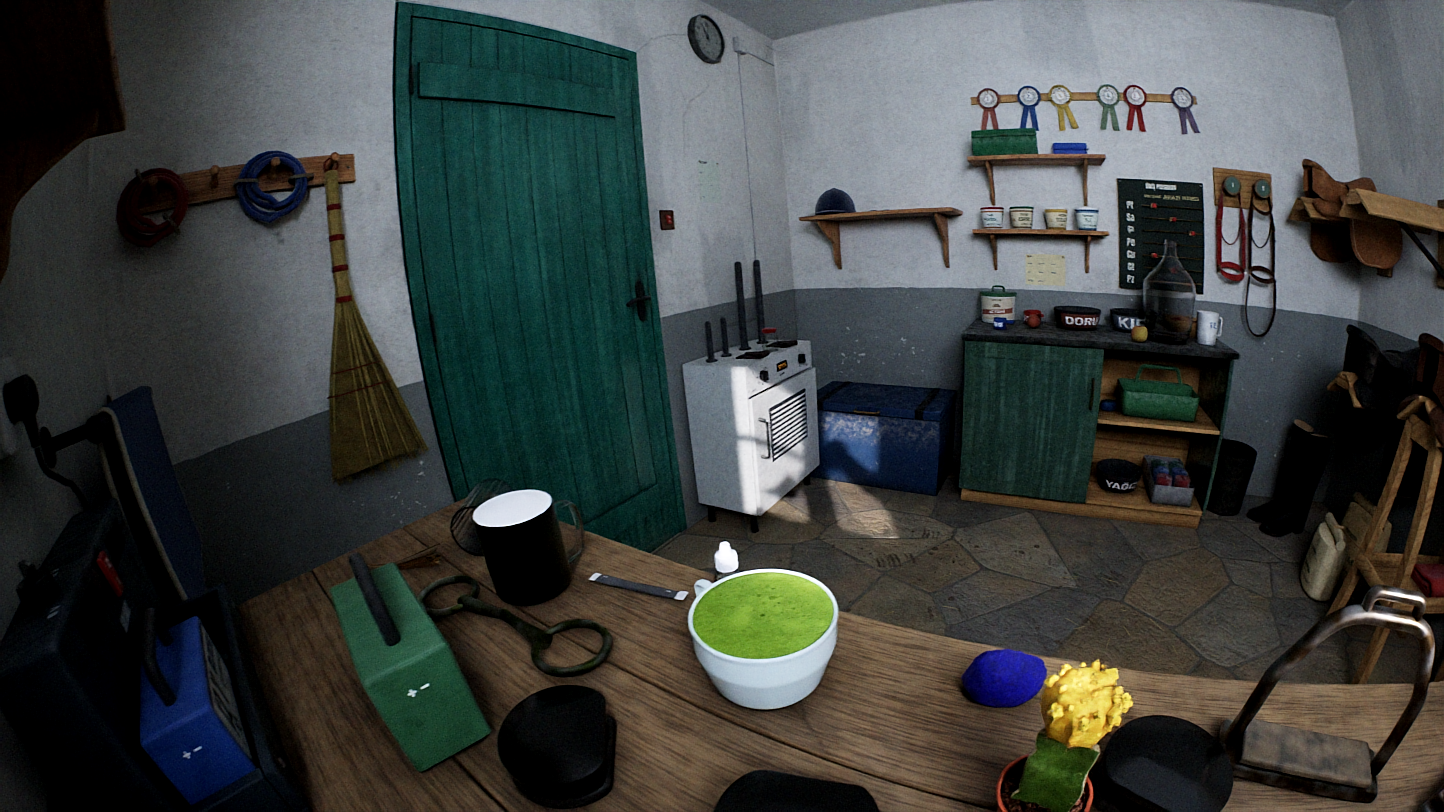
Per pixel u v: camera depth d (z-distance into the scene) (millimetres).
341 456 1020
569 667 383
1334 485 1471
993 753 265
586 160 1645
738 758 293
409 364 1221
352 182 999
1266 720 201
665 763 291
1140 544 1717
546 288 1585
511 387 1512
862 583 1815
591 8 1523
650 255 1974
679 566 526
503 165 1380
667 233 2045
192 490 731
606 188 1741
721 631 328
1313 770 135
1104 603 1454
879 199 2565
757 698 313
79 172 359
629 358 1938
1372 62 736
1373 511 971
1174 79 1555
